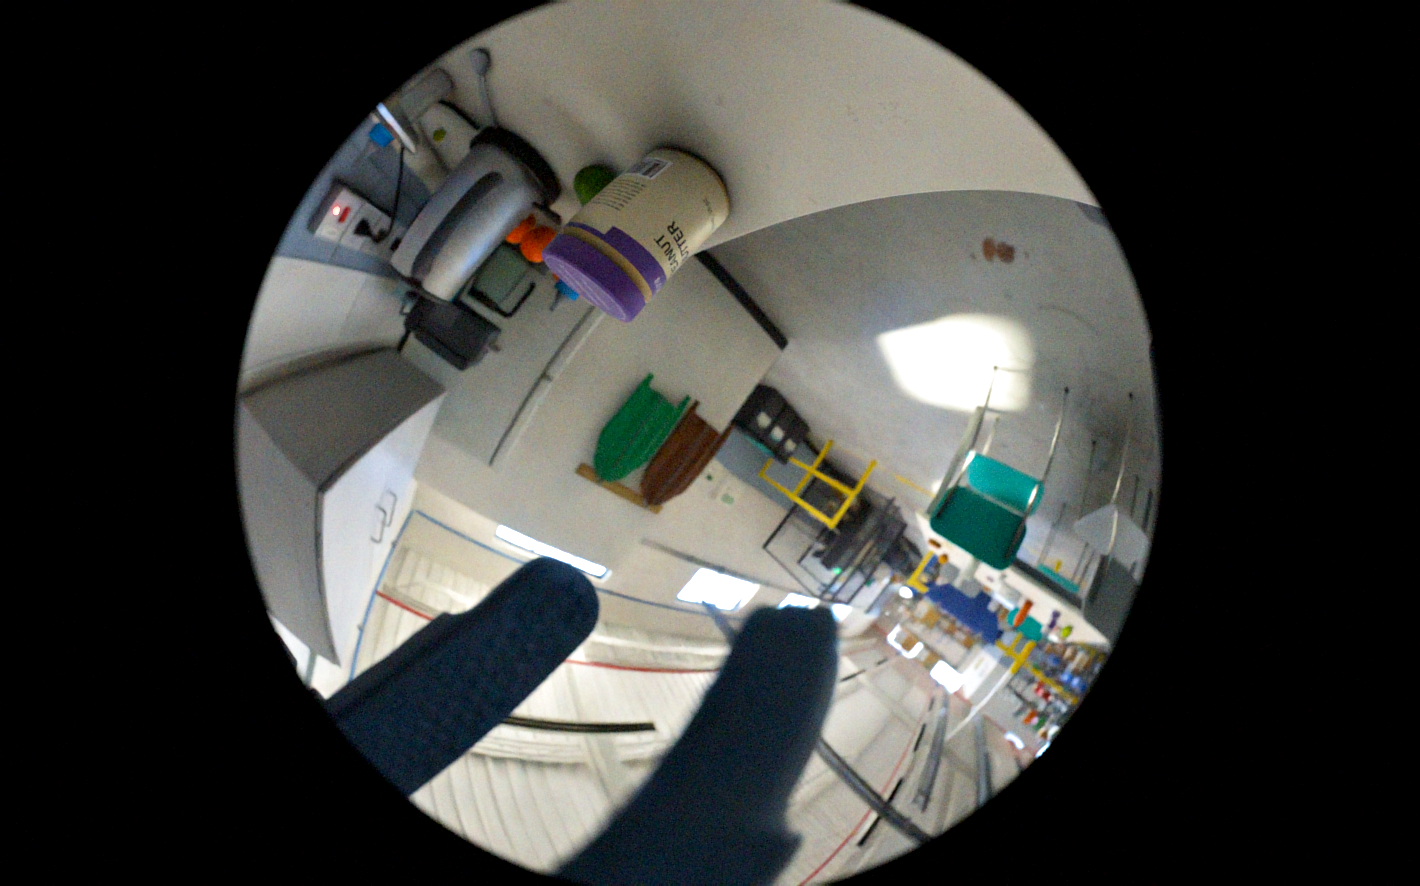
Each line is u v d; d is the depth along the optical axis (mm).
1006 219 413
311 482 188
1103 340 311
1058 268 354
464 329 565
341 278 263
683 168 151
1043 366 680
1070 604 436
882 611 12129
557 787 1354
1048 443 893
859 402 2484
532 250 408
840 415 3097
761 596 6331
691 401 2249
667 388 2134
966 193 462
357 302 377
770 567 6038
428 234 203
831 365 2275
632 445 2035
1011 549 633
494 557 3406
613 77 93
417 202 359
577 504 2115
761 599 6384
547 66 80
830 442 4170
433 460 1535
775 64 59
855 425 3026
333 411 310
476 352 610
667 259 180
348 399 374
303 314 185
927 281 927
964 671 7775
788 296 1819
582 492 2104
